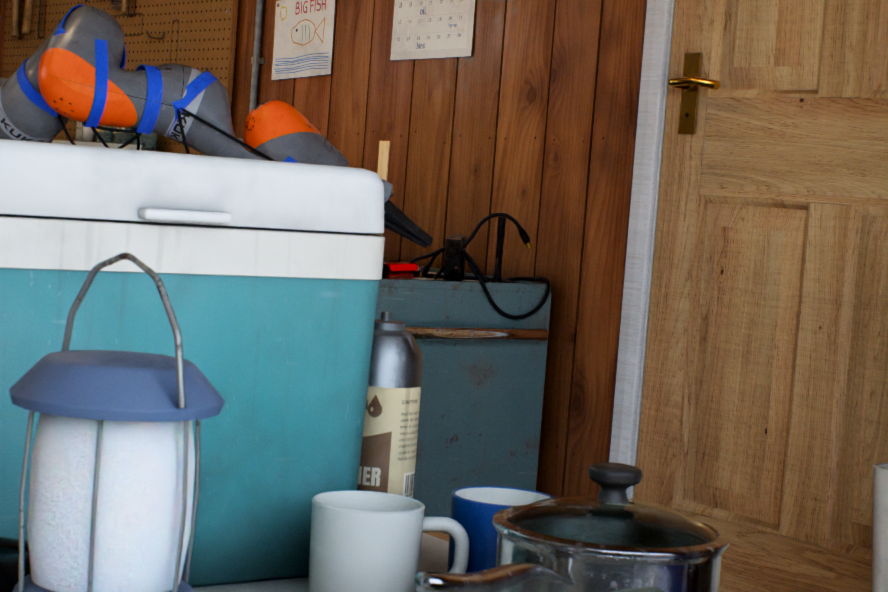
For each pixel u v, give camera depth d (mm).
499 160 3649
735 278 3115
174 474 921
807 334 2975
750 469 3077
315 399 1327
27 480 1192
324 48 4187
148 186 1223
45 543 913
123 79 3058
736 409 3106
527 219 3572
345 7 4124
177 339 900
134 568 911
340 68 4135
